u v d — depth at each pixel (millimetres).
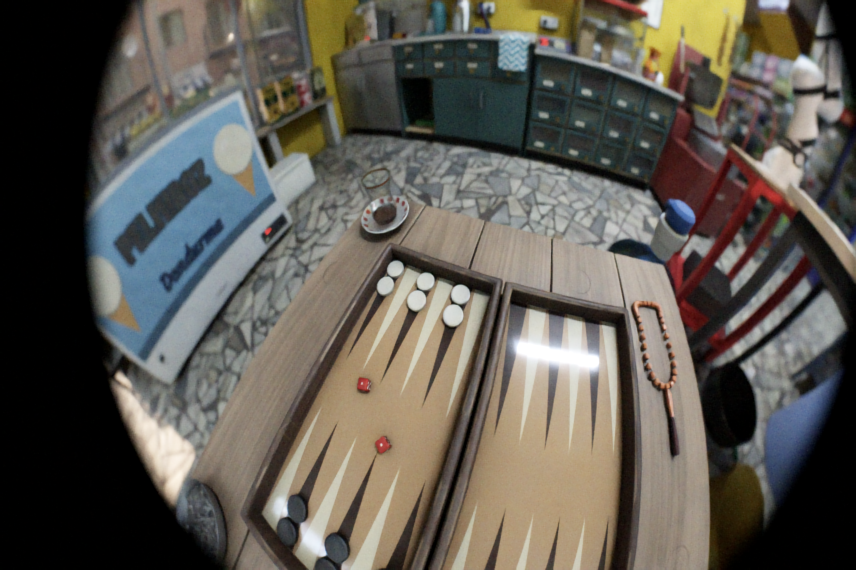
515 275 314
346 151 1854
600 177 1589
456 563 67
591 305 241
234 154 576
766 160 281
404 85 1747
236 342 488
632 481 92
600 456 129
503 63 1313
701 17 820
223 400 302
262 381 150
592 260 333
